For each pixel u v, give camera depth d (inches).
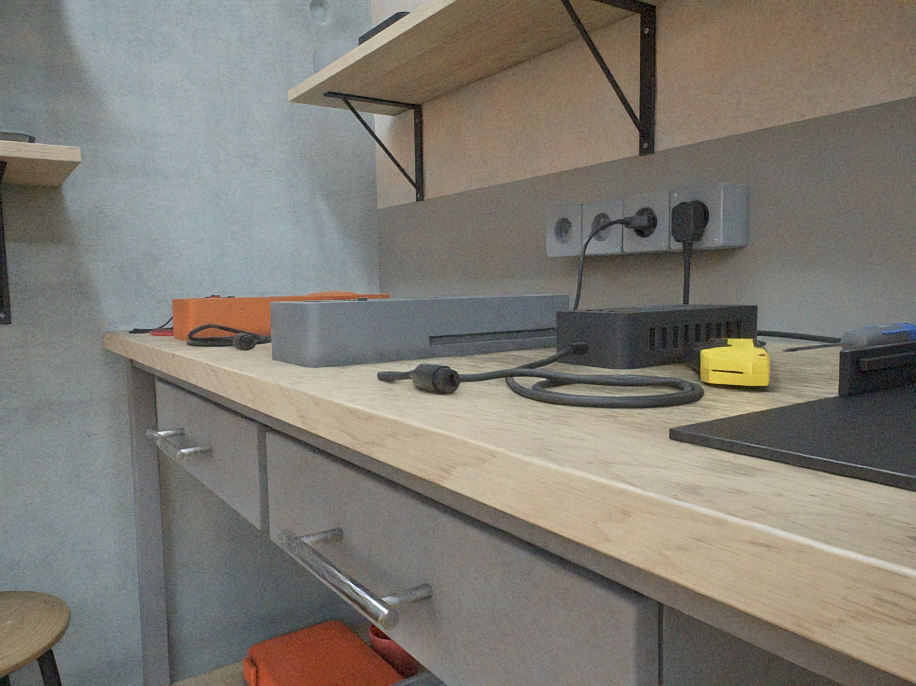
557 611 13.53
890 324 26.78
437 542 17.00
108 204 52.13
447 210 55.06
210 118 55.77
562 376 19.64
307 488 23.67
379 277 64.96
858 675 9.10
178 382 38.70
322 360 25.87
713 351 20.11
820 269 31.30
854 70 29.65
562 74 43.69
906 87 28.10
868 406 14.99
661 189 38.07
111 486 53.46
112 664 54.35
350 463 21.65
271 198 58.88
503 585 14.91
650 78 37.87
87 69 50.88
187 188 55.13
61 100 50.10
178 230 54.95
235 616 59.46
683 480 10.50
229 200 56.97
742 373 19.67
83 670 53.26
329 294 44.93
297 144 59.84
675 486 10.20
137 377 49.75
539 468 11.86
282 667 48.80
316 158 60.86
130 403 50.13
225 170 56.65
